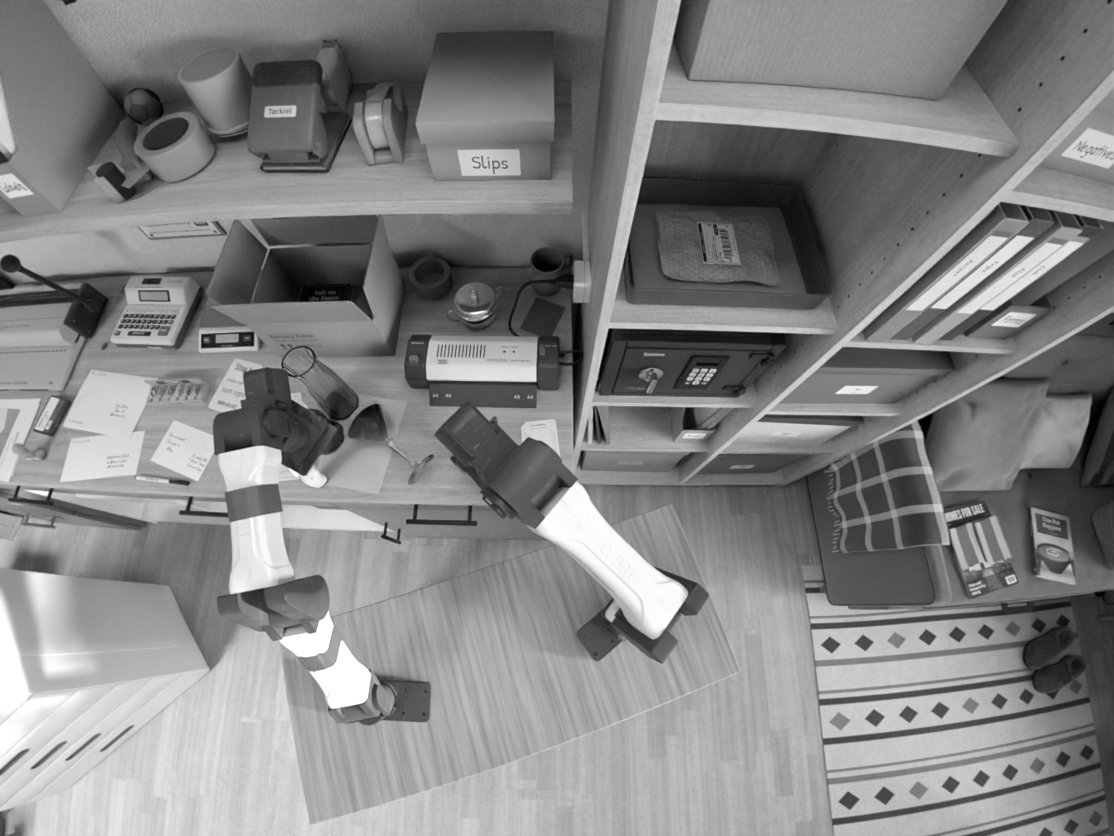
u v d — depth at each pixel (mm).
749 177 872
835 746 1451
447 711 819
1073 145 457
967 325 762
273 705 1481
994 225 531
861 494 1357
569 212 630
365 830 1344
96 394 998
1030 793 1354
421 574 1670
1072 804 1323
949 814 1347
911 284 614
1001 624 1599
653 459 1607
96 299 1046
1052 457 1341
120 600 1309
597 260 754
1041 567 1260
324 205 612
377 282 909
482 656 858
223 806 1345
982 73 450
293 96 575
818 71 414
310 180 628
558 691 837
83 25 572
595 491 1803
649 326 772
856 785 1400
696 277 783
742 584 1671
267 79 572
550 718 818
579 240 1087
